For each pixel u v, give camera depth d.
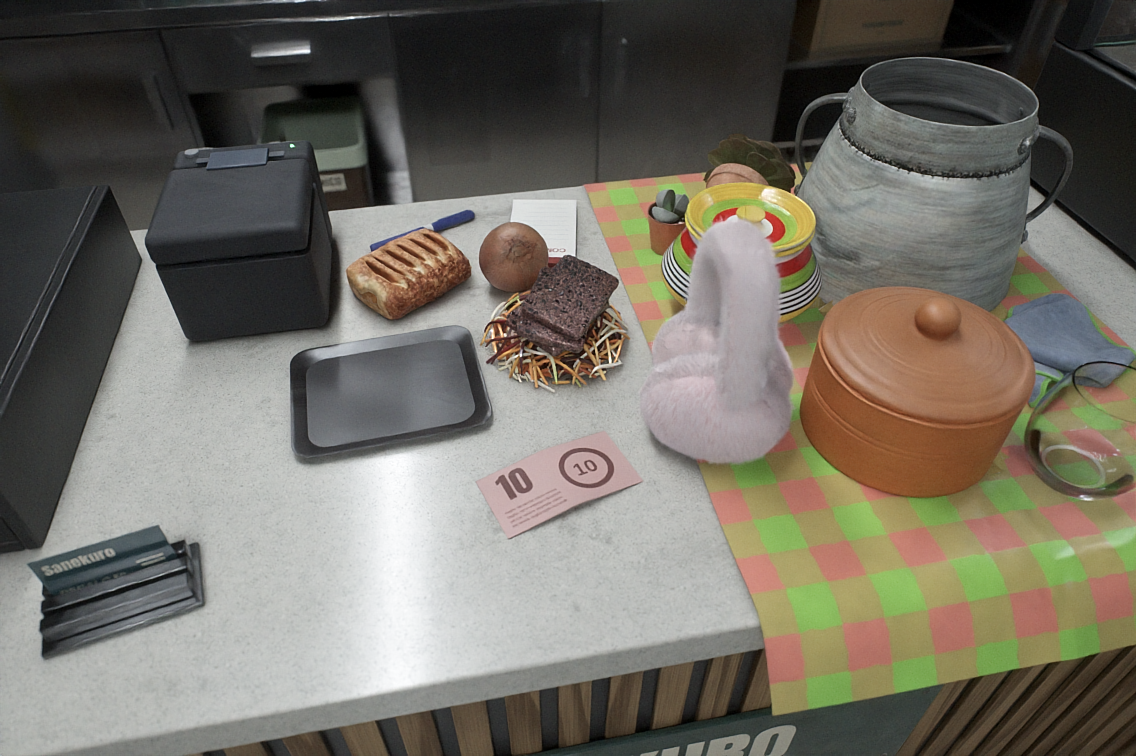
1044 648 0.597
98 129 1.853
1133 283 0.879
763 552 0.618
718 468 0.683
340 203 2.153
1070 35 0.932
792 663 0.571
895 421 0.610
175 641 0.567
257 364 0.785
